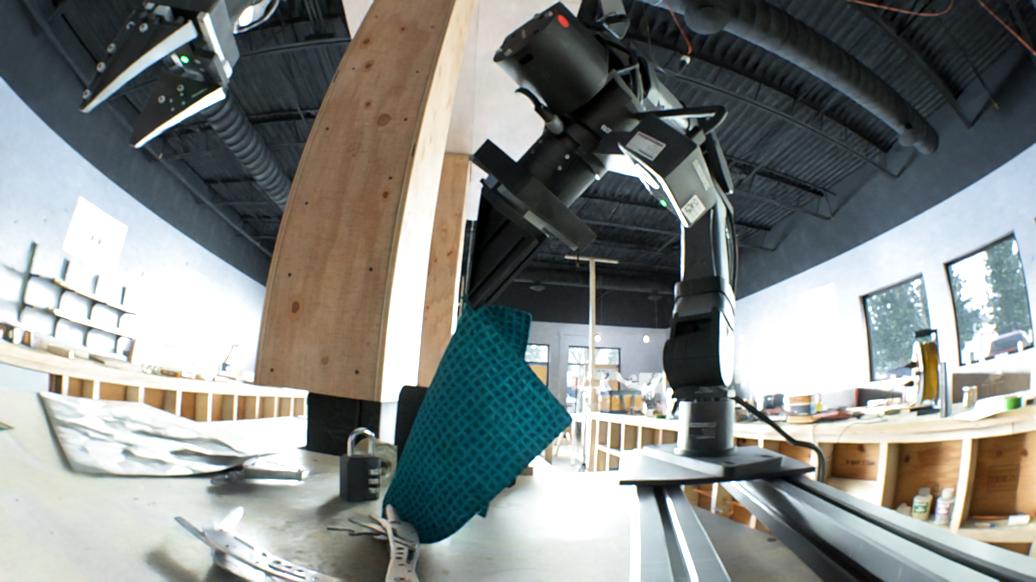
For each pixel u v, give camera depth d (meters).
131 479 0.169
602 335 11.445
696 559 0.129
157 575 0.085
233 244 7.268
